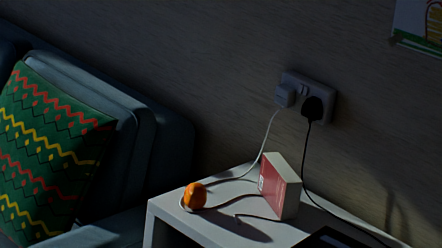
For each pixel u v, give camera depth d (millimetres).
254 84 2580
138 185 2661
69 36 3082
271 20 2488
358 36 2313
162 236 2417
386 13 2244
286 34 2465
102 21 2953
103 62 2995
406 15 2205
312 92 2404
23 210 2590
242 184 2494
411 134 2272
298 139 2517
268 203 2414
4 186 2653
